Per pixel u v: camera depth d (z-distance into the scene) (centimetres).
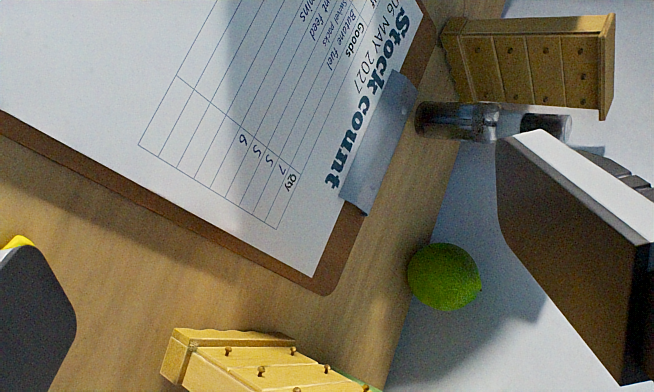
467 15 41.8
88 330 20.8
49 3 17.4
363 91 31.9
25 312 8.1
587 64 33.8
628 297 5.5
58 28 17.7
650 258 5.2
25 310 8.2
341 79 30.1
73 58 18.3
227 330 26.7
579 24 32.7
